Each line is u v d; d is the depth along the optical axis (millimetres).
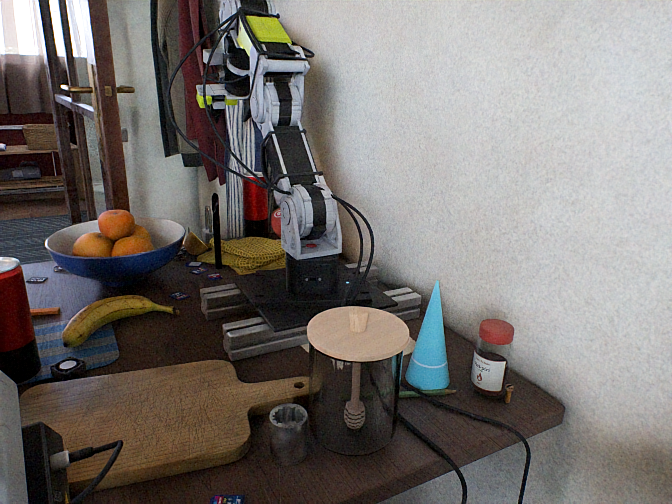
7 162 4546
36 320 802
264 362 707
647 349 545
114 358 703
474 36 701
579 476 647
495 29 668
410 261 909
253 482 504
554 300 644
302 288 787
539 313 668
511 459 751
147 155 2124
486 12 677
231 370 655
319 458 538
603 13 537
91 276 859
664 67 492
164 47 1697
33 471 332
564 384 648
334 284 795
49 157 4689
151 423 555
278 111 822
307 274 780
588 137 572
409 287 922
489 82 689
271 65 789
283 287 813
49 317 813
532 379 694
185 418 565
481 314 765
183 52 1600
